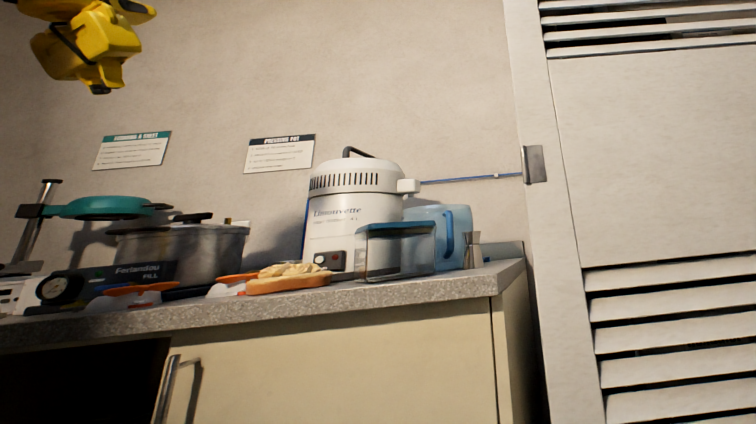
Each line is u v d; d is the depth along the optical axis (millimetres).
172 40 1384
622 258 476
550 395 416
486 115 1272
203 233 809
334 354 553
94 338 525
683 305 458
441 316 575
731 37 631
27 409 731
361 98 1293
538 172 520
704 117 559
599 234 488
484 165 1199
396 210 882
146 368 944
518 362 655
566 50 615
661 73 590
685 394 425
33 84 1302
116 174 1174
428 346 559
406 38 1399
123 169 1181
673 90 577
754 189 515
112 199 986
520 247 1085
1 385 702
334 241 771
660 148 538
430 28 1419
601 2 652
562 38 616
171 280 714
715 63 599
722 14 1113
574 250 479
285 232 1108
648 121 555
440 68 1347
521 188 1170
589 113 560
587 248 481
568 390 418
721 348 447
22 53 1353
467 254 752
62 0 505
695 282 724
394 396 533
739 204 506
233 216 1125
